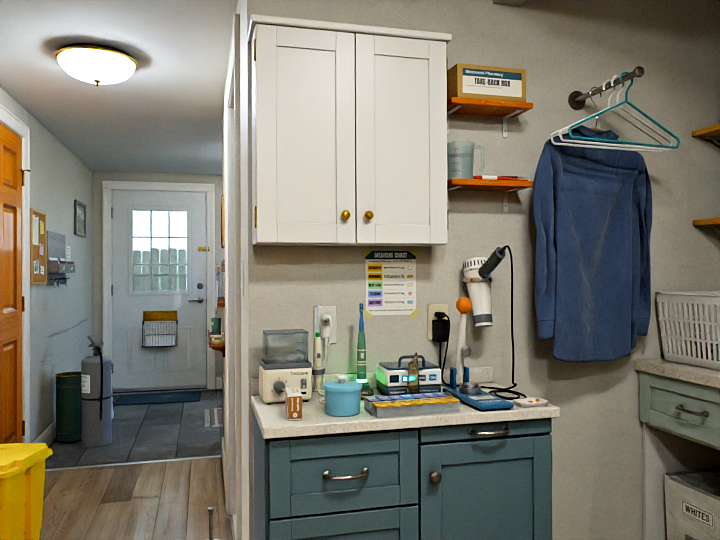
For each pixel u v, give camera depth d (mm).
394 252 1904
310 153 1699
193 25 2510
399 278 1907
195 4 2313
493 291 1990
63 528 2906
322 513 1485
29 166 3813
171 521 2981
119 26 2516
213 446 4262
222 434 4576
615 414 2102
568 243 1882
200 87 3354
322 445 1468
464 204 1966
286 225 1674
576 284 1894
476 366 1973
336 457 1483
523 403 1601
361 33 1736
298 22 1675
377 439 1502
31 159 3930
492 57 1995
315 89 1704
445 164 1793
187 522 2968
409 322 1916
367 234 1732
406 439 1521
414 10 1928
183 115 3952
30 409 3888
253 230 1745
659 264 2152
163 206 6236
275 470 1438
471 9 1978
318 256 1845
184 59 2911
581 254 1920
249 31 1722
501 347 1996
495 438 1594
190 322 6294
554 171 1880
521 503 1607
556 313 1855
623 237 2006
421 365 1835
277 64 1678
